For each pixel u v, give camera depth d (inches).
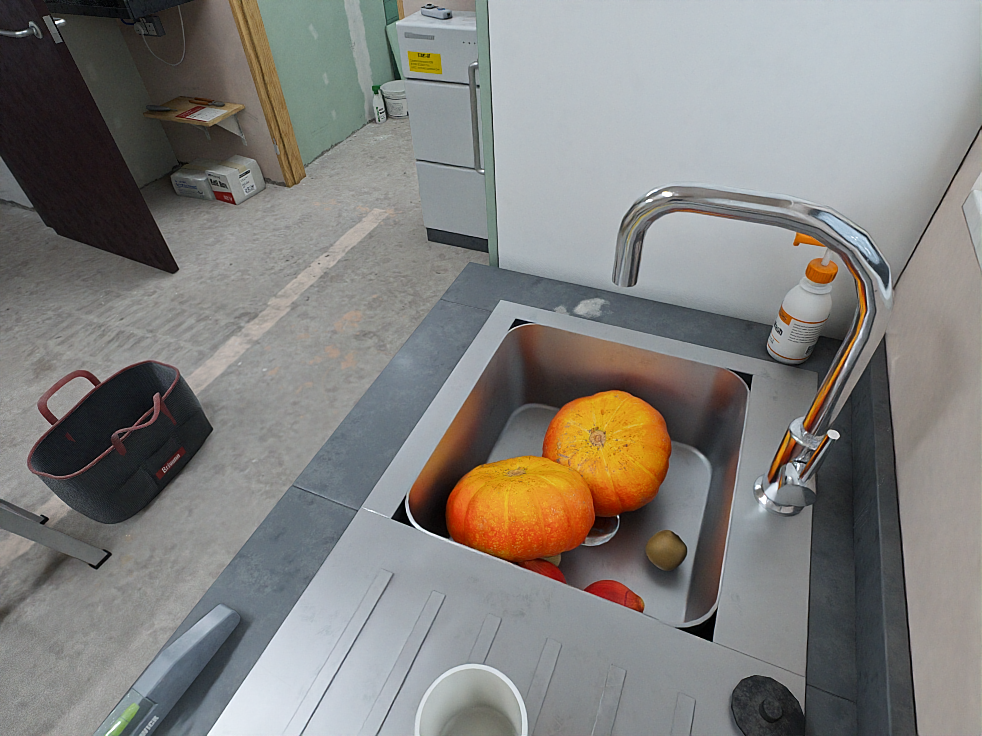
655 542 29.00
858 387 28.09
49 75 82.28
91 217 103.81
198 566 62.38
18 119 93.90
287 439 74.80
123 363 86.85
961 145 24.26
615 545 30.72
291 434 75.38
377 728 19.02
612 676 19.87
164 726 19.47
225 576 23.29
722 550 23.52
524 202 34.62
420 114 91.36
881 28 22.82
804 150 26.75
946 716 15.45
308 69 127.20
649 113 28.42
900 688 17.31
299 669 20.52
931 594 17.87
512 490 25.84
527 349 35.05
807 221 16.46
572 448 30.80
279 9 115.80
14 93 89.51
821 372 30.21
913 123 24.42
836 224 16.31
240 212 119.58
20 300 99.85
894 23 22.56
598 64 27.87
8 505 62.84
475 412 31.38
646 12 25.65
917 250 27.43
